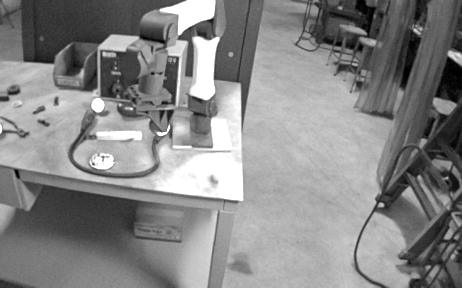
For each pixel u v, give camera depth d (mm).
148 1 1546
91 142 1126
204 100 1130
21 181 999
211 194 1009
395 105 4140
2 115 1172
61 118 1219
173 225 1626
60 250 1492
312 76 4476
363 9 6011
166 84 1347
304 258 1989
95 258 1504
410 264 2009
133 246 1612
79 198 1809
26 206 1046
